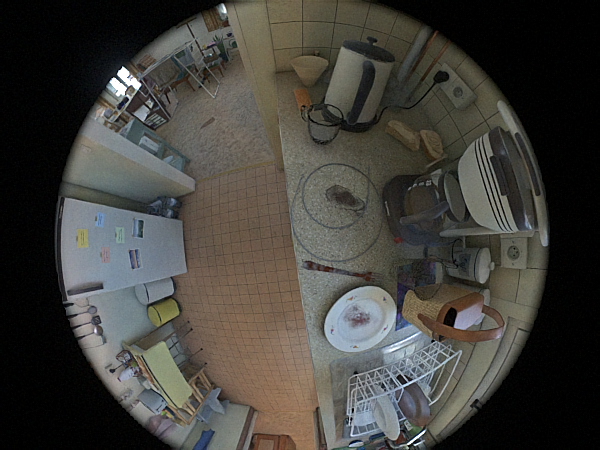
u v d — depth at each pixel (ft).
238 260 3.983
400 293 1.022
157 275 2.567
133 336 1.984
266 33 0.537
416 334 0.995
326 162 1.067
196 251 3.996
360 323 0.997
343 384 0.987
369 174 1.047
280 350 3.869
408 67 0.693
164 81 2.121
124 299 2.157
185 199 4.064
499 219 0.234
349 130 1.055
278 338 3.888
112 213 1.380
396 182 0.921
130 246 1.857
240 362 3.842
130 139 1.474
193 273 3.969
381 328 0.971
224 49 3.535
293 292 3.945
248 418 2.997
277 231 4.009
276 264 3.976
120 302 1.974
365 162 1.067
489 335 0.258
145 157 1.884
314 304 1.028
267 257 3.984
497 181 0.180
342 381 0.985
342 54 0.456
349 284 1.032
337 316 0.975
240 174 4.079
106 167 1.142
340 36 0.593
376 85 0.586
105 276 1.104
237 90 4.262
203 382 3.270
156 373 1.562
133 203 2.933
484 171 0.238
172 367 2.157
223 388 3.765
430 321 0.638
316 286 1.033
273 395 3.766
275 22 0.406
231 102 4.226
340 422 0.943
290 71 1.125
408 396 0.588
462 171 0.364
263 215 4.027
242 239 4.004
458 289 0.742
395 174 1.064
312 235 1.046
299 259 1.041
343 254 1.041
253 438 3.199
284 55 0.868
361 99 0.598
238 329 3.899
